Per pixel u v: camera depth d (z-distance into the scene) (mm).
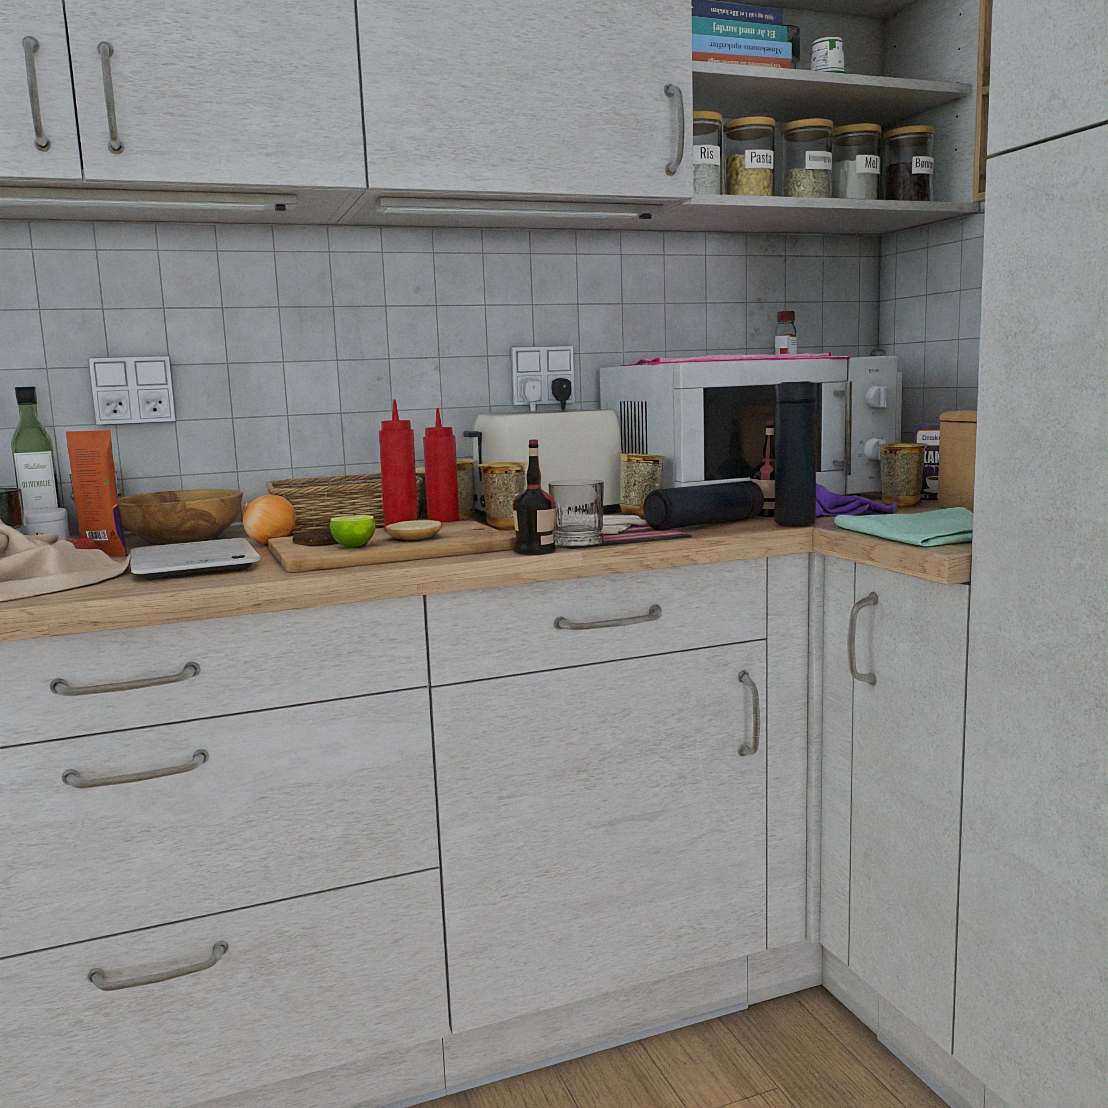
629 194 1654
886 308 2246
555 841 1526
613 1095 1583
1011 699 1255
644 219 1902
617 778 1548
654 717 1556
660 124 1655
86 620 1208
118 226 1701
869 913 1578
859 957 1614
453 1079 1599
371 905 1435
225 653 1309
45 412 1704
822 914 1704
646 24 1621
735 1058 1658
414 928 1465
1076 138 1090
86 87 1356
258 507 1565
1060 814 1198
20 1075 1298
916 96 1941
